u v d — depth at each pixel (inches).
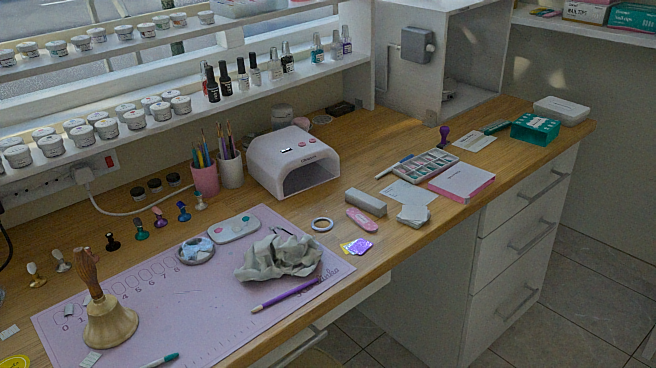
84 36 34.47
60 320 30.53
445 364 57.52
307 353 38.92
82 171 38.71
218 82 46.63
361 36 52.05
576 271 74.26
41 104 40.47
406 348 63.61
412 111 53.27
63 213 40.82
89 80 43.59
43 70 32.39
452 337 54.48
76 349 28.54
